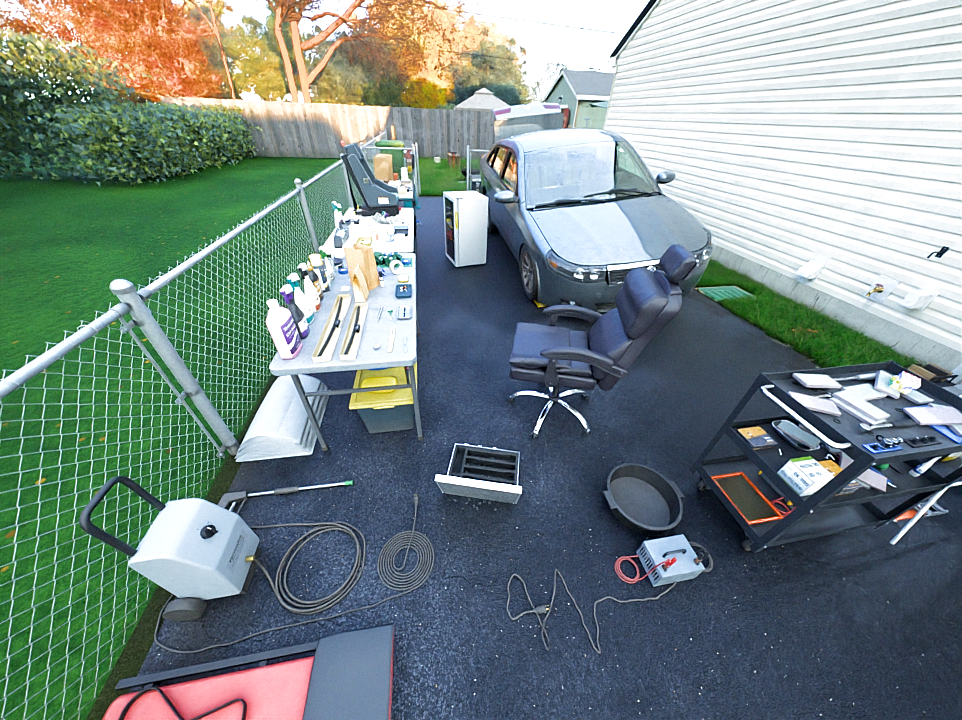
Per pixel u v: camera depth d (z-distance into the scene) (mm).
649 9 5895
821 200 3554
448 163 12859
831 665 1261
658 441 2120
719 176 4739
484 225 4204
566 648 1274
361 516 1660
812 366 2855
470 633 1301
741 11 4248
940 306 2783
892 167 3002
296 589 1399
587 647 1279
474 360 2751
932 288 2819
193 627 1285
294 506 1690
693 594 1436
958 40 2587
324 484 1772
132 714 1025
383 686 1073
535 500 1763
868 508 1602
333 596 1375
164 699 1039
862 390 1355
